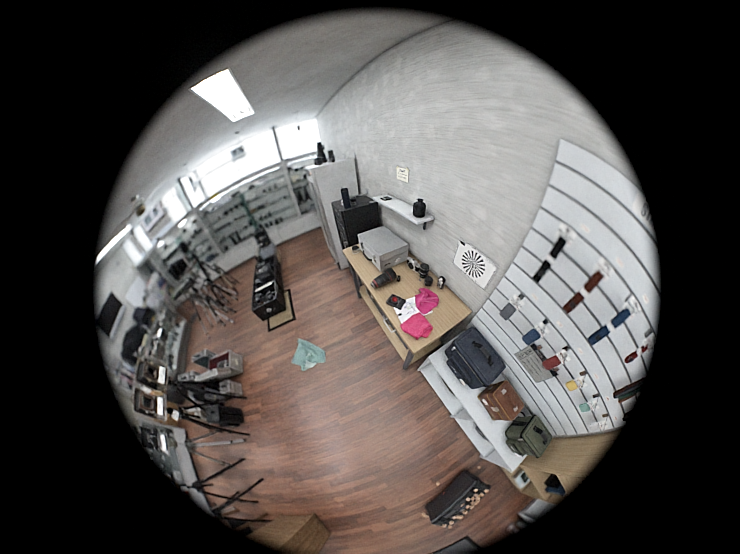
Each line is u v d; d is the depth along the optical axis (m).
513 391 0.641
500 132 0.329
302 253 2.993
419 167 0.855
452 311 1.040
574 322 0.344
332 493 0.654
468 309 1.036
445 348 1.103
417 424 1.145
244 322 1.999
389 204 1.158
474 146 0.476
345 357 1.655
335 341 1.785
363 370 1.551
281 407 1.260
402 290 1.193
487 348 0.826
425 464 0.855
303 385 1.445
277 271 2.429
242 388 1.344
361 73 0.552
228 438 0.854
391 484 0.740
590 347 0.254
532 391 0.598
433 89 0.382
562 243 0.301
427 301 1.080
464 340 0.888
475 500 0.345
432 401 1.277
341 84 0.761
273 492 0.526
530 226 0.454
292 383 1.453
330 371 1.554
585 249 0.243
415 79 0.386
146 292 1.129
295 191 2.938
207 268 2.543
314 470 0.825
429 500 0.556
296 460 0.877
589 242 0.222
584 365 0.274
